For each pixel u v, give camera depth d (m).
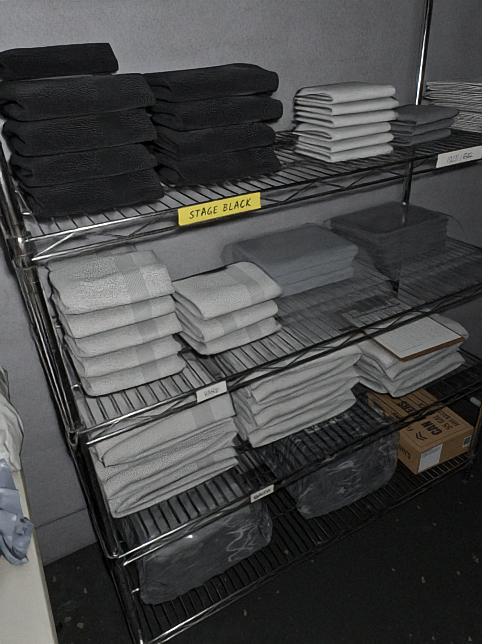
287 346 1.282
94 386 0.894
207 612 1.262
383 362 1.335
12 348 1.194
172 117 0.822
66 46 0.839
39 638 0.650
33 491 1.403
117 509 1.077
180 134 0.813
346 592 1.417
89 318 0.836
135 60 1.055
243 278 1.037
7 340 1.179
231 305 0.968
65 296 0.810
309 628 1.337
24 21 0.933
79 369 0.901
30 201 0.756
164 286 0.859
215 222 1.318
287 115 1.287
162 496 1.130
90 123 0.699
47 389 1.287
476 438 1.612
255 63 1.186
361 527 1.465
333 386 1.296
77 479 1.461
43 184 0.693
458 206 1.776
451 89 1.143
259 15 1.142
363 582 1.440
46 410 1.312
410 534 1.568
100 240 1.186
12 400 1.252
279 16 1.166
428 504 1.662
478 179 1.766
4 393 1.017
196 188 1.250
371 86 0.906
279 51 1.202
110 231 1.188
